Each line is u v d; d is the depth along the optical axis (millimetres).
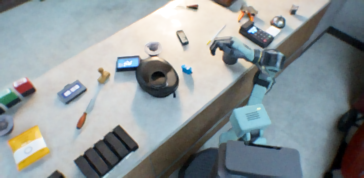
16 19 2959
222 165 762
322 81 2345
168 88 997
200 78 1112
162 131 959
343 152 1885
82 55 1206
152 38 1271
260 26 1318
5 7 3029
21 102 1046
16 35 2787
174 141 1283
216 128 1819
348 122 1889
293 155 732
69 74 1135
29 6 3111
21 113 1014
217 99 1346
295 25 1320
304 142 1980
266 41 1199
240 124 857
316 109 2162
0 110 994
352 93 2258
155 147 936
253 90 1251
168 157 1401
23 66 2505
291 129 2050
